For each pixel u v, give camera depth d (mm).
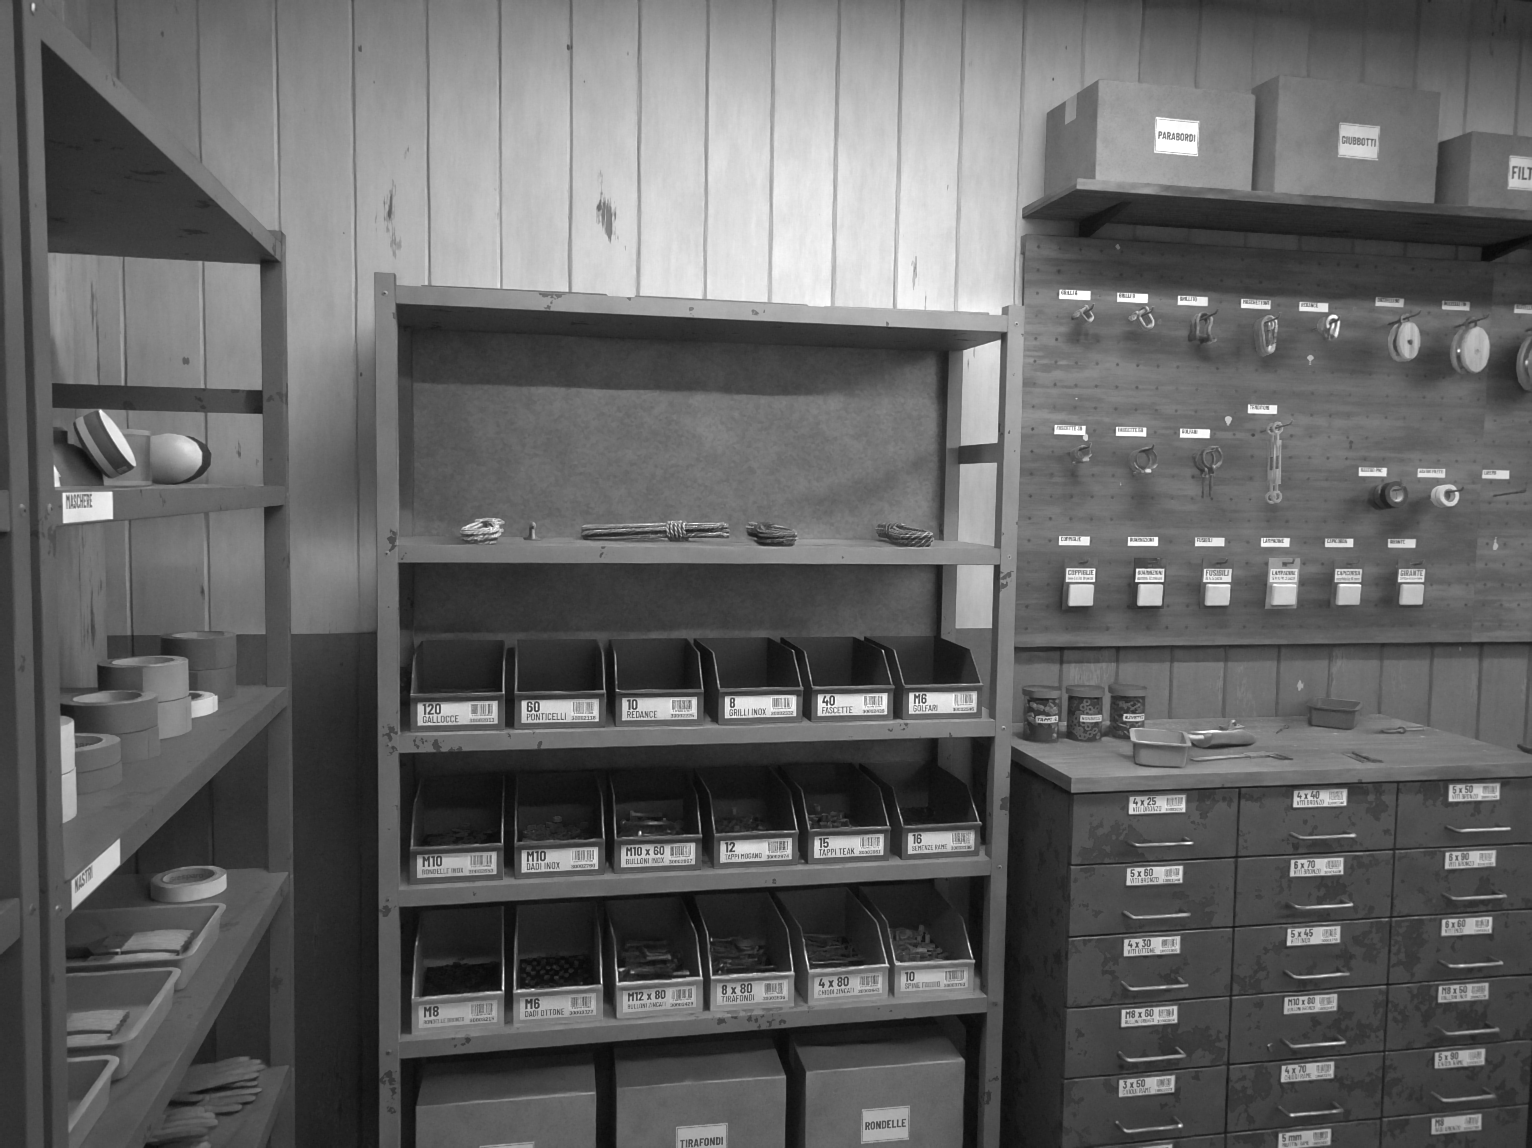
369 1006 2525
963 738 2756
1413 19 2857
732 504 2597
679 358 2550
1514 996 2513
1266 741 2620
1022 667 2774
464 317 2251
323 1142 2526
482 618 2506
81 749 1341
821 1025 2594
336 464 2432
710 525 2366
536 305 2141
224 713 1810
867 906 2611
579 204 2492
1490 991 2500
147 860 2413
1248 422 2811
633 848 2274
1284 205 2542
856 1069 2406
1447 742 2647
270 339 2003
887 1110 2425
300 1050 2502
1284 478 2841
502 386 2480
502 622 2515
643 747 2596
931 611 2709
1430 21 2866
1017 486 2353
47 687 1004
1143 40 2723
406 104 2409
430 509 2468
